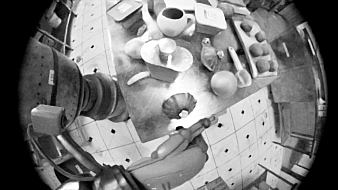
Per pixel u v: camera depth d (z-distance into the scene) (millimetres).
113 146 1075
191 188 1125
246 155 1213
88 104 451
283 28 1538
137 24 276
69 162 637
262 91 1278
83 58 1079
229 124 1202
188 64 156
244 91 295
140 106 267
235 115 1214
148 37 277
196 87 281
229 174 1179
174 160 78
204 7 237
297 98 697
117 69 266
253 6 1199
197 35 289
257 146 1237
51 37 563
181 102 217
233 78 209
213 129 1182
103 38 1115
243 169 1203
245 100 1238
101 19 1119
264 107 1271
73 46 1063
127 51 223
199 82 282
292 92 766
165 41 125
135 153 1095
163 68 164
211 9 238
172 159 78
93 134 1056
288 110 1072
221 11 238
